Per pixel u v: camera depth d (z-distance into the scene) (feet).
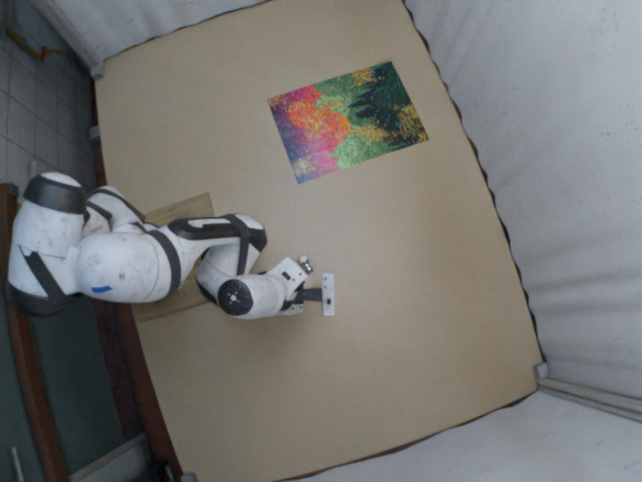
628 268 2.280
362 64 4.322
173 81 4.347
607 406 2.556
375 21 4.410
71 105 6.278
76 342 5.106
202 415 3.817
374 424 3.775
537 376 3.733
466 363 3.839
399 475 3.149
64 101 6.025
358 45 4.361
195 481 3.643
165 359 3.904
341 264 4.007
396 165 4.141
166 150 4.222
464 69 3.703
